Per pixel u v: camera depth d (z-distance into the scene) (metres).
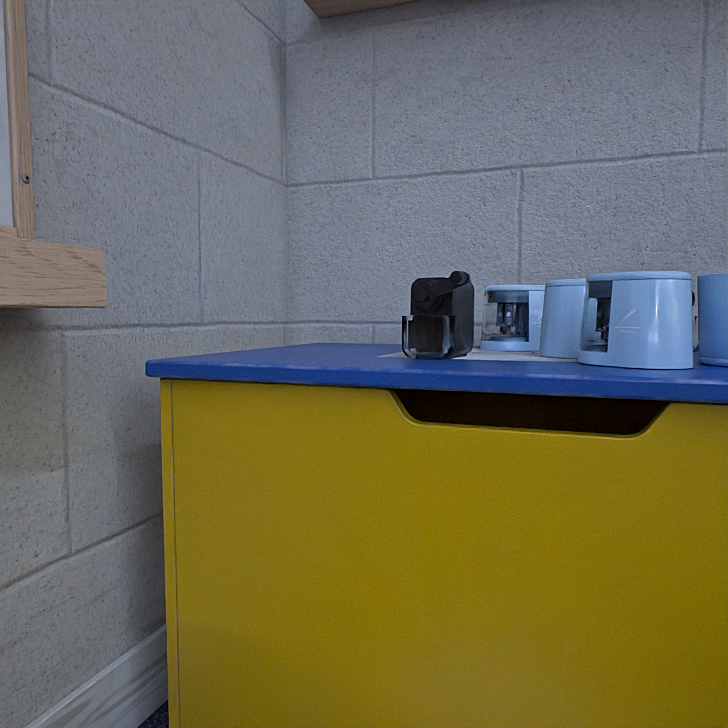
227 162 0.827
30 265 0.429
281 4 0.955
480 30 0.867
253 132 0.888
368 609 0.540
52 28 0.553
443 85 0.891
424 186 0.913
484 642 0.505
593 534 0.468
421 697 0.529
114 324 0.637
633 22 0.798
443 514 0.509
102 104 0.612
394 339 0.948
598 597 0.470
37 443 0.552
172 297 0.726
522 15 0.846
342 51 0.941
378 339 0.958
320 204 0.974
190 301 0.759
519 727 0.500
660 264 0.810
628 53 0.803
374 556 0.534
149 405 0.693
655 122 0.799
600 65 0.816
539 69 0.843
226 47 0.816
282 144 0.973
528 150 0.857
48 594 0.568
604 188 0.826
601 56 0.815
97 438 0.620
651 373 0.463
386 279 0.945
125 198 0.647
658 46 0.791
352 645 0.548
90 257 0.481
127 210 0.650
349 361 0.577
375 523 0.531
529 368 0.505
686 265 0.799
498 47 0.860
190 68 0.744
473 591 0.505
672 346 0.493
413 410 0.912
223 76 0.811
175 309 0.732
